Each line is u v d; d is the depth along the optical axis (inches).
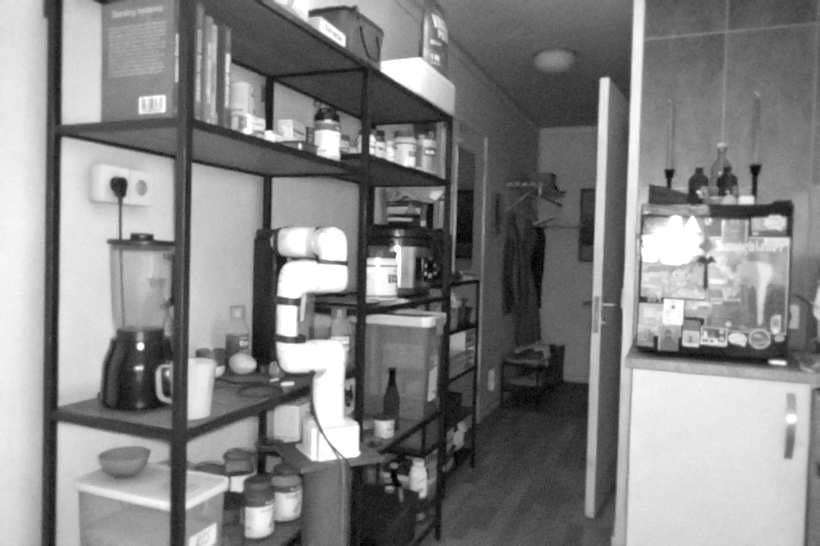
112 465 55.31
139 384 54.17
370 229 98.78
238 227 79.29
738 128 97.75
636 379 81.63
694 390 79.10
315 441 61.88
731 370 76.67
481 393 186.53
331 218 100.84
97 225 59.83
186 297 49.06
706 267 79.77
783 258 77.03
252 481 64.93
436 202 145.34
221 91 56.26
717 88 98.76
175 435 49.10
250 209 81.42
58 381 54.88
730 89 98.09
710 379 78.40
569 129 245.17
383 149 86.34
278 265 76.42
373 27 86.48
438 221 147.00
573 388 234.29
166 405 56.12
